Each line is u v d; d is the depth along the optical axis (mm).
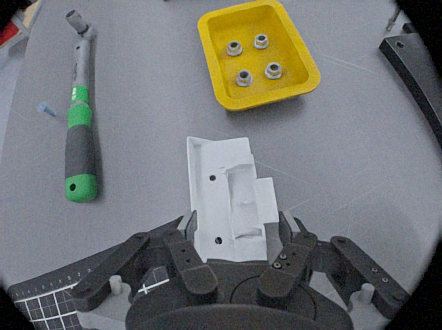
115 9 312
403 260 151
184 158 212
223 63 236
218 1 277
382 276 79
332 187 180
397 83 198
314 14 243
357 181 178
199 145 204
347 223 169
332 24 234
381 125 189
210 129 217
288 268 85
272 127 207
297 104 210
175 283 87
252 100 191
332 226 171
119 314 77
